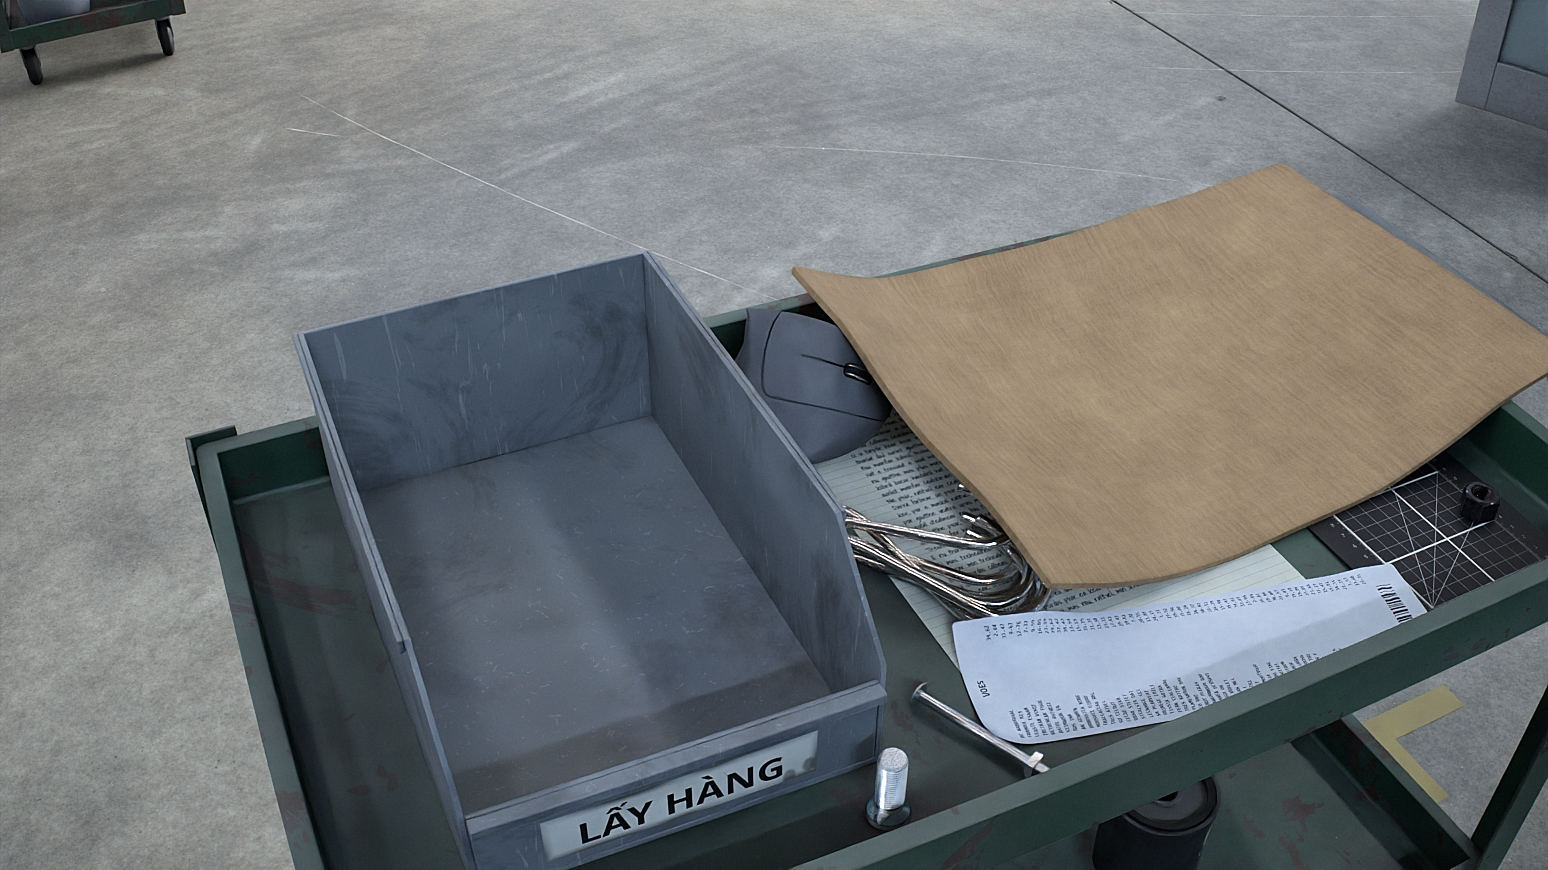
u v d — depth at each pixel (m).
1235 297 0.999
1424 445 0.875
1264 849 1.055
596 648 0.763
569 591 0.796
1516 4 2.937
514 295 0.827
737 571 0.810
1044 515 0.797
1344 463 0.880
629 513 0.847
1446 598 0.797
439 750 0.604
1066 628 0.777
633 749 0.711
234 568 0.755
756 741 0.649
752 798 0.686
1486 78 3.049
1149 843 0.966
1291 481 0.870
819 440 0.876
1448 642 0.743
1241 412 0.924
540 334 0.850
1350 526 0.844
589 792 0.623
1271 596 0.801
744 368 0.880
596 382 0.887
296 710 0.730
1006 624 0.765
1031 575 0.786
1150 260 1.022
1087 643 0.772
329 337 0.791
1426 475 0.882
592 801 0.625
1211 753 0.694
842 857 0.621
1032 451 0.870
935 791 0.697
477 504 0.852
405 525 0.836
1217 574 0.815
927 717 0.734
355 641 0.769
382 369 0.817
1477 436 0.904
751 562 0.808
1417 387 0.906
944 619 0.787
